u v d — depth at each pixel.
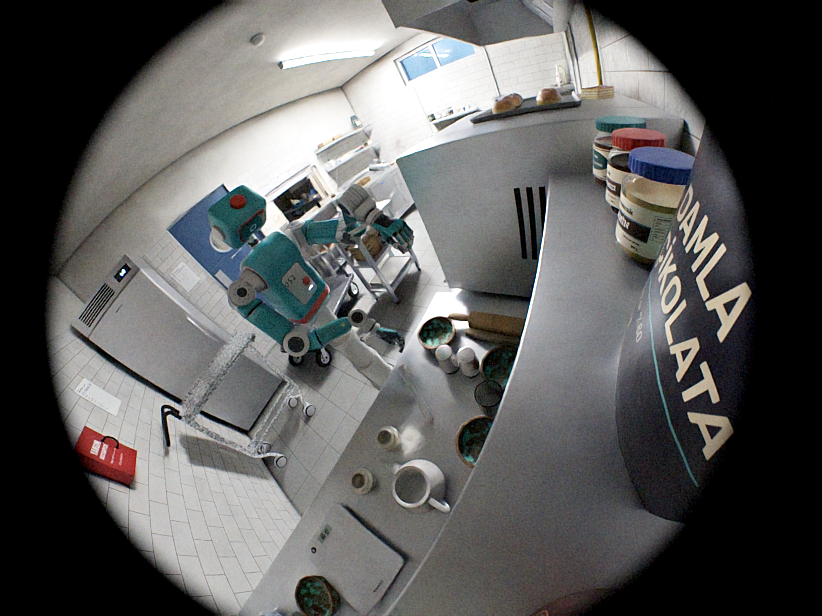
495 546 0.091
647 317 0.080
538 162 0.379
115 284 0.968
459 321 0.759
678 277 0.055
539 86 1.771
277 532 0.922
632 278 0.157
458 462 0.473
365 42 1.579
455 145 0.444
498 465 0.125
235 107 1.505
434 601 0.076
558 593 0.056
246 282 0.558
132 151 0.829
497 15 1.031
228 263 2.316
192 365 1.527
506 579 0.074
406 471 0.492
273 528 0.936
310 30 0.969
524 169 0.409
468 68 1.976
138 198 1.329
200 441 1.245
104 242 1.139
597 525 0.073
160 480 0.640
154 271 1.578
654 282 0.079
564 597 0.051
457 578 0.084
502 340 0.621
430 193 0.590
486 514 0.106
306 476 1.462
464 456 0.461
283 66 1.248
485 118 0.512
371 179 3.220
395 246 0.444
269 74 1.315
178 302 1.440
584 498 0.087
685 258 0.051
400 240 0.446
